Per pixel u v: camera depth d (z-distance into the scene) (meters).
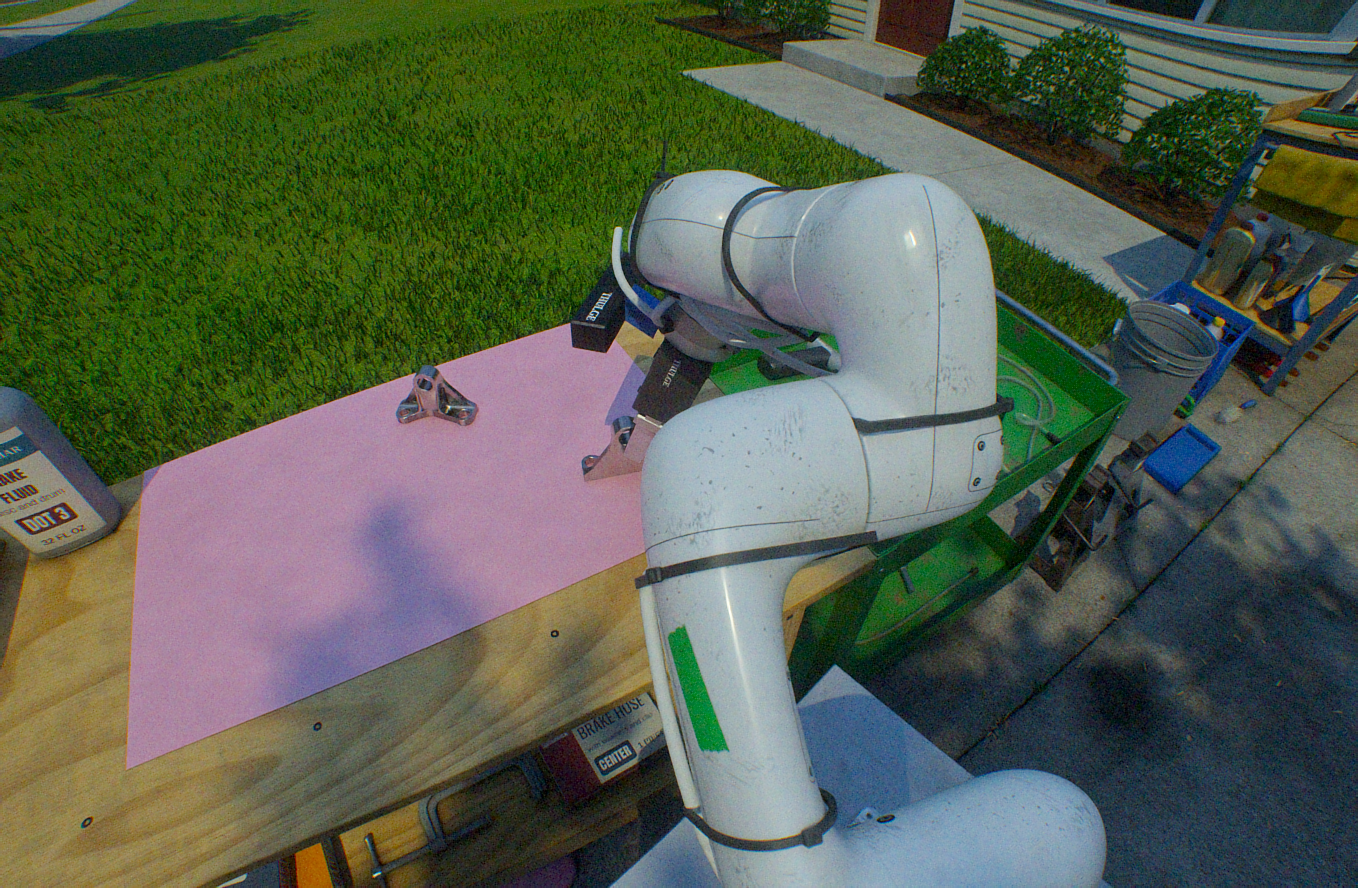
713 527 0.237
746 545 0.237
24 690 0.465
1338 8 2.803
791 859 0.206
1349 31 2.663
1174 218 3.199
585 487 0.656
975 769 1.154
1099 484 1.327
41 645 0.496
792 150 3.467
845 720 0.541
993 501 0.860
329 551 0.591
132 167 3.673
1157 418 1.747
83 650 0.496
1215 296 2.134
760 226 0.343
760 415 0.257
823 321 0.300
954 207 0.246
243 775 0.432
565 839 0.909
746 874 0.213
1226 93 2.737
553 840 0.905
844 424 0.256
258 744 0.451
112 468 1.673
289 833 0.404
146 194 3.352
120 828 0.395
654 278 0.409
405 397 0.755
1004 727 1.205
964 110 4.402
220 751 0.443
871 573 0.758
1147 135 3.029
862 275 0.253
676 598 0.242
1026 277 2.521
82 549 0.577
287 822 0.410
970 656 1.337
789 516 0.246
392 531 0.611
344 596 0.555
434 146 3.521
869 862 0.225
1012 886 0.212
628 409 0.741
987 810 0.238
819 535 0.256
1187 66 3.244
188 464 0.670
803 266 0.289
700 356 0.516
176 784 0.421
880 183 0.253
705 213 0.344
